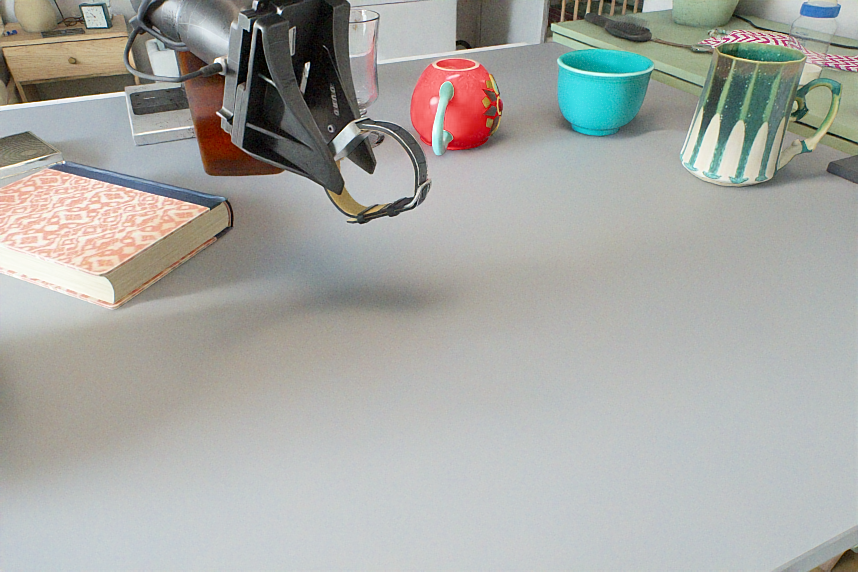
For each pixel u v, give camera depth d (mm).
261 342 459
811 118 935
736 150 639
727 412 399
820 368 433
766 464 365
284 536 328
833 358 441
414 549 321
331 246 572
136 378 428
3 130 818
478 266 543
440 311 489
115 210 559
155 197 580
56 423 394
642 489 351
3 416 400
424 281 524
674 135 794
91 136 800
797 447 375
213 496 349
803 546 322
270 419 396
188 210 559
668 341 457
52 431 389
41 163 695
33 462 369
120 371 434
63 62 2452
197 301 502
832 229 592
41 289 517
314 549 321
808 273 531
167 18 442
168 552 321
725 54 617
